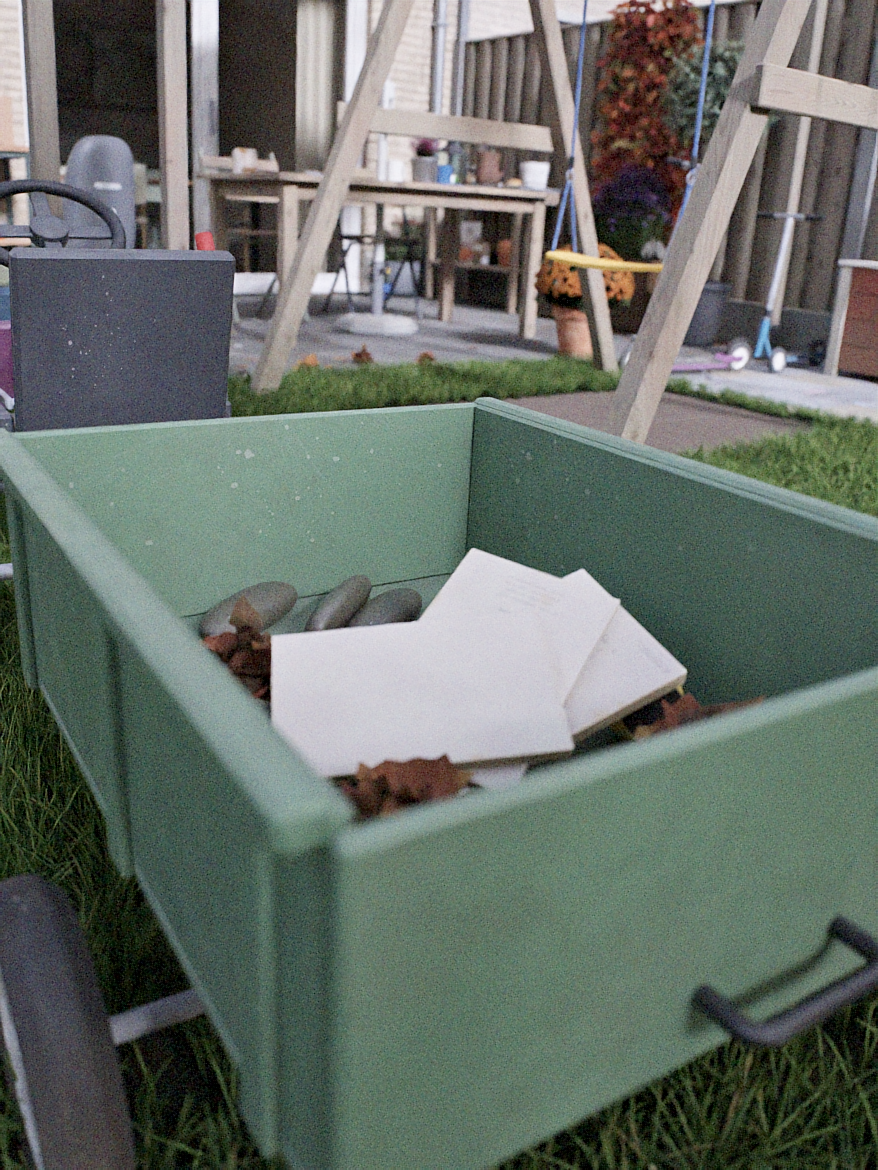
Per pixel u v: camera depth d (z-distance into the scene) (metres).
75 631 0.642
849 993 0.456
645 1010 0.438
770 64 1.878
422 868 0.334
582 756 0.737
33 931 0.553
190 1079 0.724
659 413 3.366
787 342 5.382
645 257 5.773
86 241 4.091
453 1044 0.374
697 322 5.252
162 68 3.090
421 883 0.336
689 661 0.823
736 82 1.946
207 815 0.438
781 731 0.423
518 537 1.006
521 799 0.350
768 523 0.733
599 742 0.758
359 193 4.465
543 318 6.359
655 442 2.916
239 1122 0.673
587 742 0.757
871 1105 0.700
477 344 4.904
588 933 0.396
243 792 0.336
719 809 0.417
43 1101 0.508
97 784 0.653
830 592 0.694
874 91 2.085
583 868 0.380
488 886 0.354
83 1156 0.508
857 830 0.489
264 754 0.346
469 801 0.343
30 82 2.300
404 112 3.223
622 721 0.734
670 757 0.387
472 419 1.045
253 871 0.371
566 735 0.655
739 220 5.490
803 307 5.294
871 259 4.899
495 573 0.782
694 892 0.427
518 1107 0.411
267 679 0.771
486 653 0.708
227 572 0.951
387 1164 0.377
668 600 0.835
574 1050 0.418
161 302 1.299
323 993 0.350
